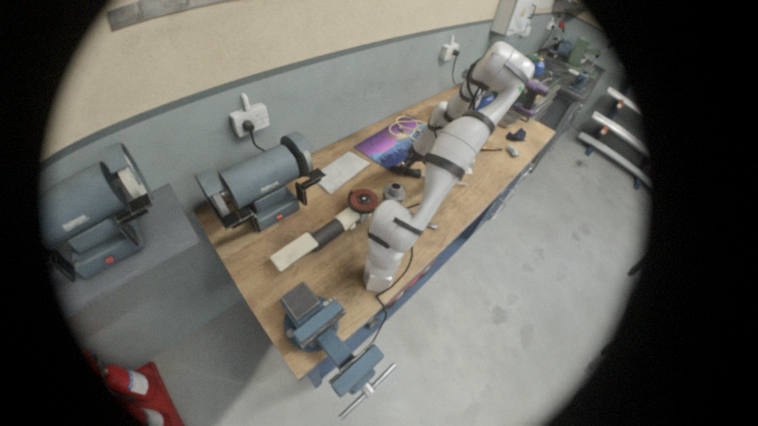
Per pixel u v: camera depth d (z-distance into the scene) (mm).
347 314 742
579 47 2152
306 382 1311
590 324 1505
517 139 1328
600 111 2778
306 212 981
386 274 702
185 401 1198
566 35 2681
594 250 1901
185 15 596
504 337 1481
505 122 1406
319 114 1114
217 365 1336
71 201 501
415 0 1066
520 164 1222
